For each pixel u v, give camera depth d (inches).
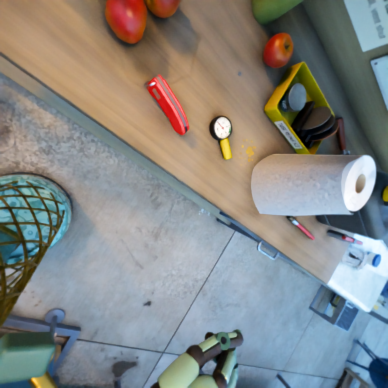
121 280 54.74
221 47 18.51
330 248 34.42
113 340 57.37
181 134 17.65
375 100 26.43
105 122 15.60
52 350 4.68
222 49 18.59
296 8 21.29
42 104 39.84
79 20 13.67
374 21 19.68
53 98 35.48
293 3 16.98
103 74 14.90
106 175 47.69
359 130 31.06
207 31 17.65
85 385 56.37
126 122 16.26
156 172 46.46
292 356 105.33
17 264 20.02
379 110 27.32
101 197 48.19
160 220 56.23
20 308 45.40
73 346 52.58
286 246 28.90
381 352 172.74
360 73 24.53
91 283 51.32
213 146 20.26
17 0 12.19
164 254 59.01
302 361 111.47
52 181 41.87
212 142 20.12
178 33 16.63
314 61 23.98
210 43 17.98
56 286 47.80
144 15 13.22
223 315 75.56
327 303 110.56
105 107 15.39
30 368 4.41
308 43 23.00
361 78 24.97
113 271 53.23
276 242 27.72
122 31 13.29
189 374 6.38
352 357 144.43
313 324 108.36
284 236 28.23
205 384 6.32
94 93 14.90
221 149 20.45
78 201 46.18
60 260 47.03
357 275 64.29
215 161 20.73
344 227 27.31
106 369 58.28
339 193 16.07
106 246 51.09
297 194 19.08
